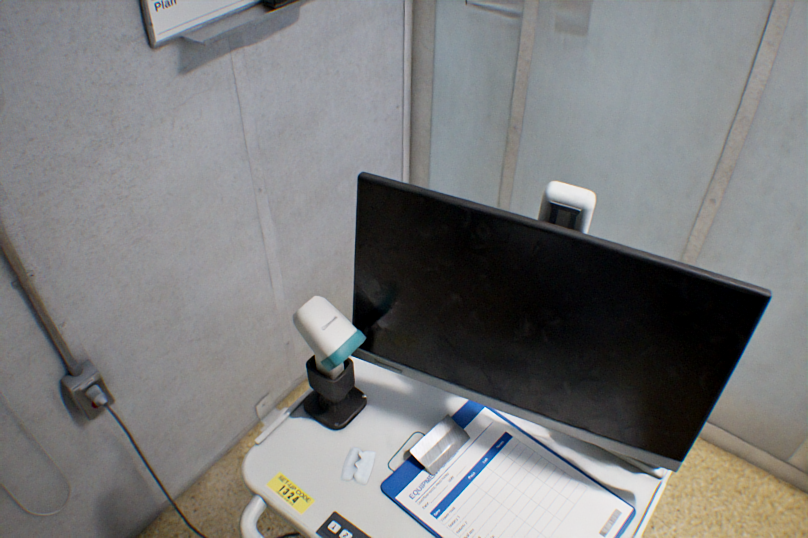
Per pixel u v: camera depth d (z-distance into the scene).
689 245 1.621
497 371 0.854
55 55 0.959
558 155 1.728
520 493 0.887
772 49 1.206
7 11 0.854
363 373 1.051
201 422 1.766
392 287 0.854
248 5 1.239
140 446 1.579
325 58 1.535
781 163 1.337
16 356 1.144
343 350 0.850
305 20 1.416
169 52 1.151
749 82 1.280
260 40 1.330
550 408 0.849
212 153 1.367
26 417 1.222
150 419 1.570
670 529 1.749
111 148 1.141
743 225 1.488
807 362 1.576
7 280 1.062
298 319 0.850
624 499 0.880
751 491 1.828
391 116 1.897
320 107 1.606
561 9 1.466
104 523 1.576
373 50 1.678
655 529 1.752
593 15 1.425
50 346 1.208
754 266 1.531
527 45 1.582
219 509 1.796
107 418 1.432
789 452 1.781
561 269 0.728
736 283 0.646
